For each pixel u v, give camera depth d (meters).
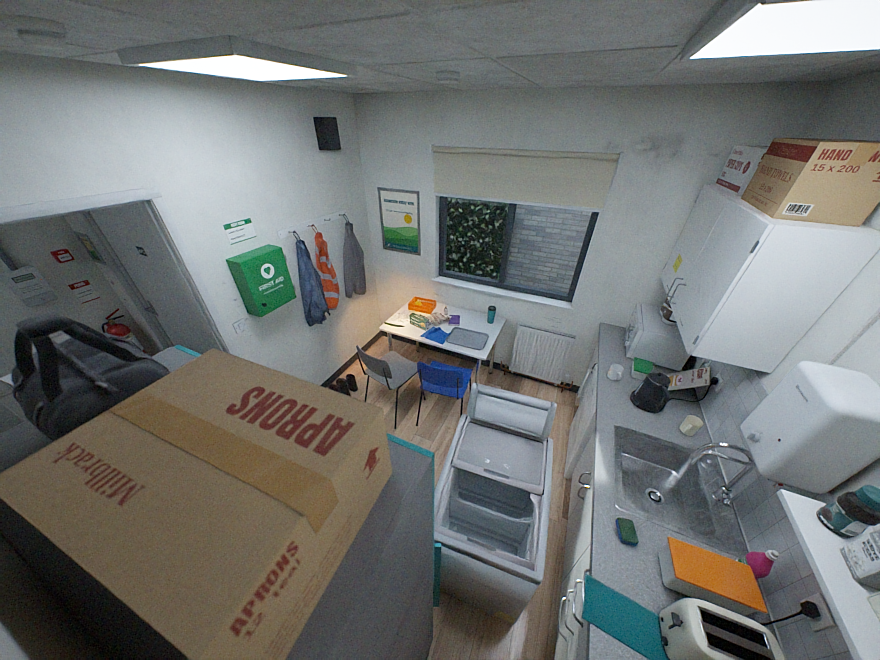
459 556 1.431
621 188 2.172
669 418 1.855
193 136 1.670
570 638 1.380
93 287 2.529
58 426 0.512
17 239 2.124
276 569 0.344
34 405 0.551
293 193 2.325
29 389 0.570
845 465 0.948
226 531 0.353
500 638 1.705
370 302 3.651
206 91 1.672
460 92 2.275
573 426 2.647
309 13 0.665
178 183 1.661
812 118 1.647
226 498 0.384
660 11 0.633
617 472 1.561
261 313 2.175
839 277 1.173
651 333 2.145
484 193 2.566
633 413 1.884
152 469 0.415
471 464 1.639
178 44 0.943
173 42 0.947
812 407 0.957
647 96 1.877
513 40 0.866
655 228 2.212
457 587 1.685
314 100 2.291
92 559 0.330
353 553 0.505
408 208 2.952
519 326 3.014
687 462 1.676
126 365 0.601
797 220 1.217
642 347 2.225
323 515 0.408
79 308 2.485
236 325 2.161
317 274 2.553
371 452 0.507
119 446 0.443
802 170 1.146
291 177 2.276
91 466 0.418
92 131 1.336
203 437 0.456
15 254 2.132
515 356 3.237
